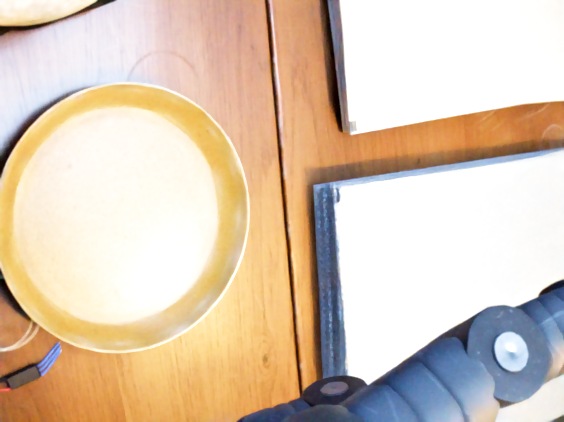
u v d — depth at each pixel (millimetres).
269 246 725
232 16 670
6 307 587
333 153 754
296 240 742
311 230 750
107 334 627
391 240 749
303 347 764
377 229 737
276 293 736
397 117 760
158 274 655
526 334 112
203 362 700
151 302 655
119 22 611
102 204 618
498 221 841
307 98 728
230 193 676
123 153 623
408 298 774
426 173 779
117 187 624
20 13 335
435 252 788
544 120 944
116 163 620
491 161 882
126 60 620
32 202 583
